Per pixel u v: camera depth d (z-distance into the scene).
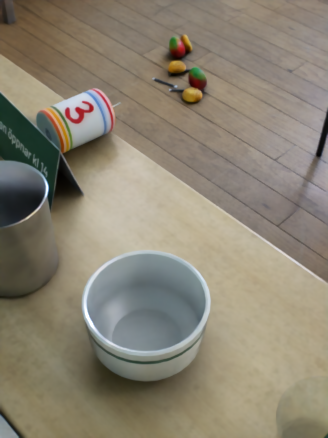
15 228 0.451
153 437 0.426
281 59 2.449
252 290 0.517
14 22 2.637
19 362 0.466
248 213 1.838
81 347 0.476
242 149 2.049
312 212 1.844
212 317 0.497
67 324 0.491
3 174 0.502
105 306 0.481
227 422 0.434
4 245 0.459
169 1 2.788
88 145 0.650
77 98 0.625
